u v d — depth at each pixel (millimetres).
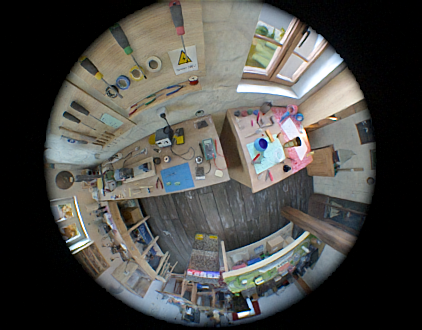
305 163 535
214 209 1317
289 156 546
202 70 245
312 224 487
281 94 453
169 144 578
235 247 1205
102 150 444
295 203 1273
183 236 1252
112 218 534
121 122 329
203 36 98
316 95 287
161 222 1285
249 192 1339
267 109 522
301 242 471
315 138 1110
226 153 1115
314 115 405
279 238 849
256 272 452
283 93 456
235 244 1216
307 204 1246
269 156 545
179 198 1342
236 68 256
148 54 104
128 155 615
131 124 398
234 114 575
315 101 328
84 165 393
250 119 580
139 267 418
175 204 1330
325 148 755
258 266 485
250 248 933
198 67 226
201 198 1340
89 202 424
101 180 477
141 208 1313
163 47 103
